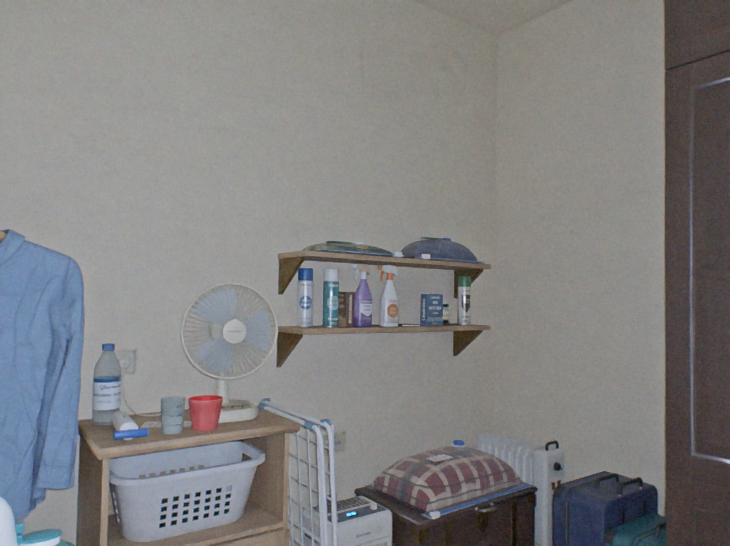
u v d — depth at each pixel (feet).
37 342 4.717
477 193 9.875
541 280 9.286
